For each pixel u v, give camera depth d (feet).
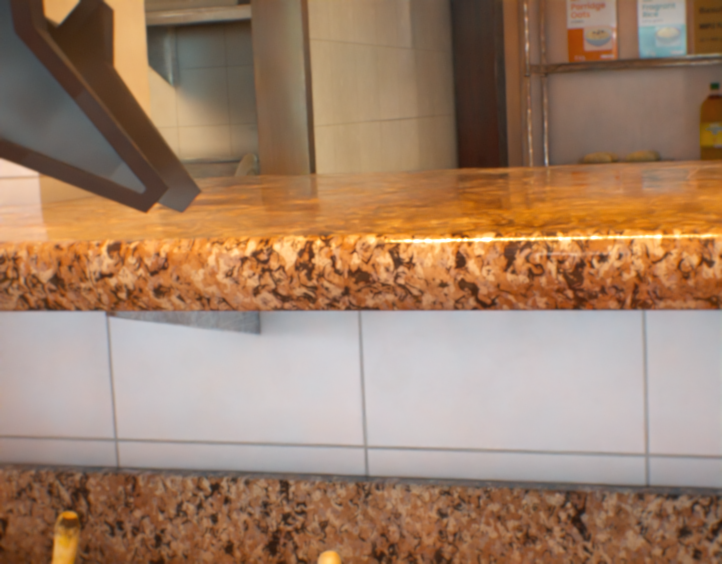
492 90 14.896
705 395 3.016
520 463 3.160
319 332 3.263
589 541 3.056
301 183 3.792
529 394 3.132
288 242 2.213
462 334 3.160
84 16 1.580
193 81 15.983
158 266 2.275
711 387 3.010
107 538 3.417
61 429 3.505
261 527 3.289
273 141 10.553
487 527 3.121
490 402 3.162
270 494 3.270
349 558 3.232
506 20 17.773
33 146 1.319
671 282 2.043
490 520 3.117
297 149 10.505
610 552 3.045
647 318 3.031
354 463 3.281
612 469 3.099
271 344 3.303
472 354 3.159
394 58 12.779
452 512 3.141
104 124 1.306
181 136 16.119
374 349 3.228
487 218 2.382
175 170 1.560
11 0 1.247
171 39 15.972
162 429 3.420
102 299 2.352
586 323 3.072
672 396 3.037
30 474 3.460
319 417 3.292
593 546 3.055
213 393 3.366
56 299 2.377
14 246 2.363
